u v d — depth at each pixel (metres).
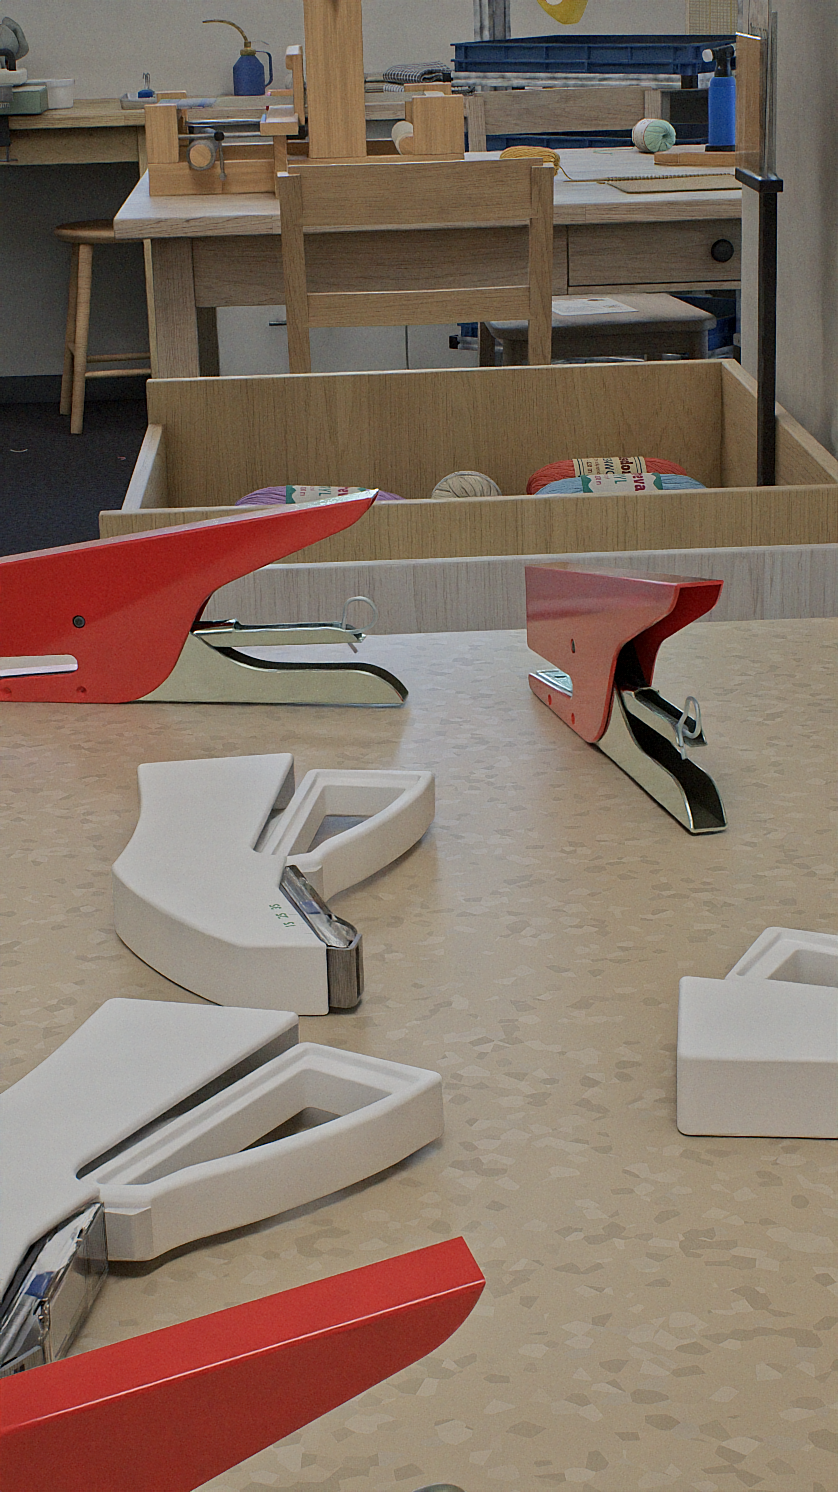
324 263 3.997
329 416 2.538
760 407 2.247
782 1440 0.439
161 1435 0.346
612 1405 0.451
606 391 2.542
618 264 4.015
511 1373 0.462
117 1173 0.508
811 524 1.967
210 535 0.850
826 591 1.781
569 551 1.965
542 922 0.670
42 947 0.664
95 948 0.662
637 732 0.802
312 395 2.531
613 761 0.798
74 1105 0.529
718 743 0.812
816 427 2.251
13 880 0.712
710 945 0.652
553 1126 0.556
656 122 4.710
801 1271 0.494
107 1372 0.348
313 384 2.528
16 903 0.695
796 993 0.574
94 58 6.685
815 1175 0.531
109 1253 0.497
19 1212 0.485
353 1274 0.359
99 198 6.785
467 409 2.541
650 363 2.538
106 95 6.712
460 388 2.535
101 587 0.862
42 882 0.710
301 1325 0.349
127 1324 0.482
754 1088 0.545
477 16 5.733
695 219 3.941
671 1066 0.584
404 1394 0.456
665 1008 0.615
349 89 4.186
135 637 0.865
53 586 0.865
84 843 0.739
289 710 0.860
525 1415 0.449
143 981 0.640
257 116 6.159
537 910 0.679
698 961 0.642
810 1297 0.484
